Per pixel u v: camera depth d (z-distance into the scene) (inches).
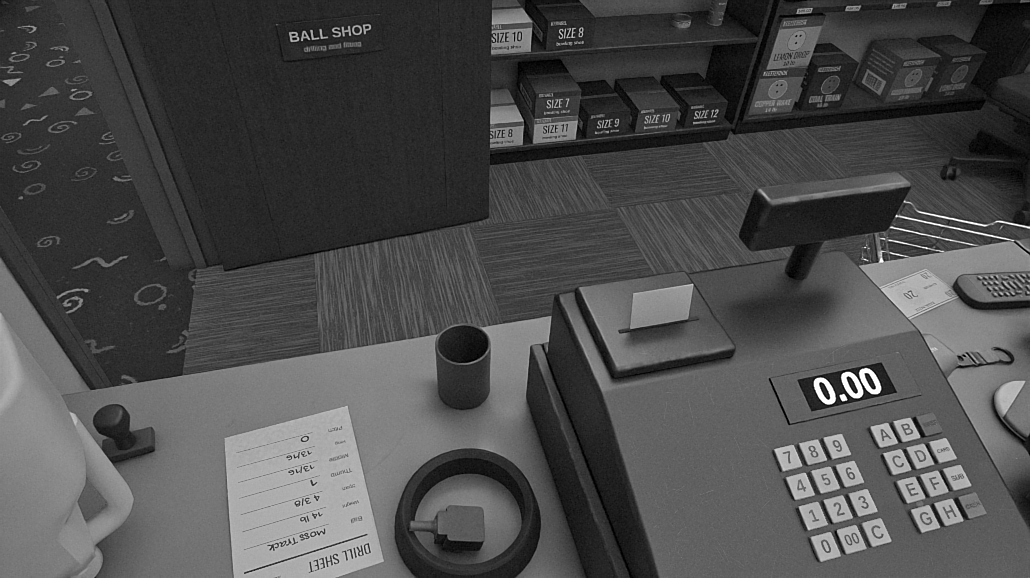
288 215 88.34
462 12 78.08
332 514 26.17
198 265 90.63
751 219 23.37
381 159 87.71
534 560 25.19
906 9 126.92
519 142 110.73
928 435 21.91
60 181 105.20
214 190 81.98
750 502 20.23
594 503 22.79
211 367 78.52
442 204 96.55
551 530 26.12
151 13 66.32
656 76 123.08
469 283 91.24
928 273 38.79
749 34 108.96
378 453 28.38
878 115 130.97
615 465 20.72
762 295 25.21
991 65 132.78
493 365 32.27
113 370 77.56
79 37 67.64
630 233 101.01
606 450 21.39
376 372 31.65
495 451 28.69
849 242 101.63
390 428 29.34
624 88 118.21
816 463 21.01
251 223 87.09
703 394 21.85
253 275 90.68
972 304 36.62
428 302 88.17
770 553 19.53
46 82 129.79
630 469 20.31
